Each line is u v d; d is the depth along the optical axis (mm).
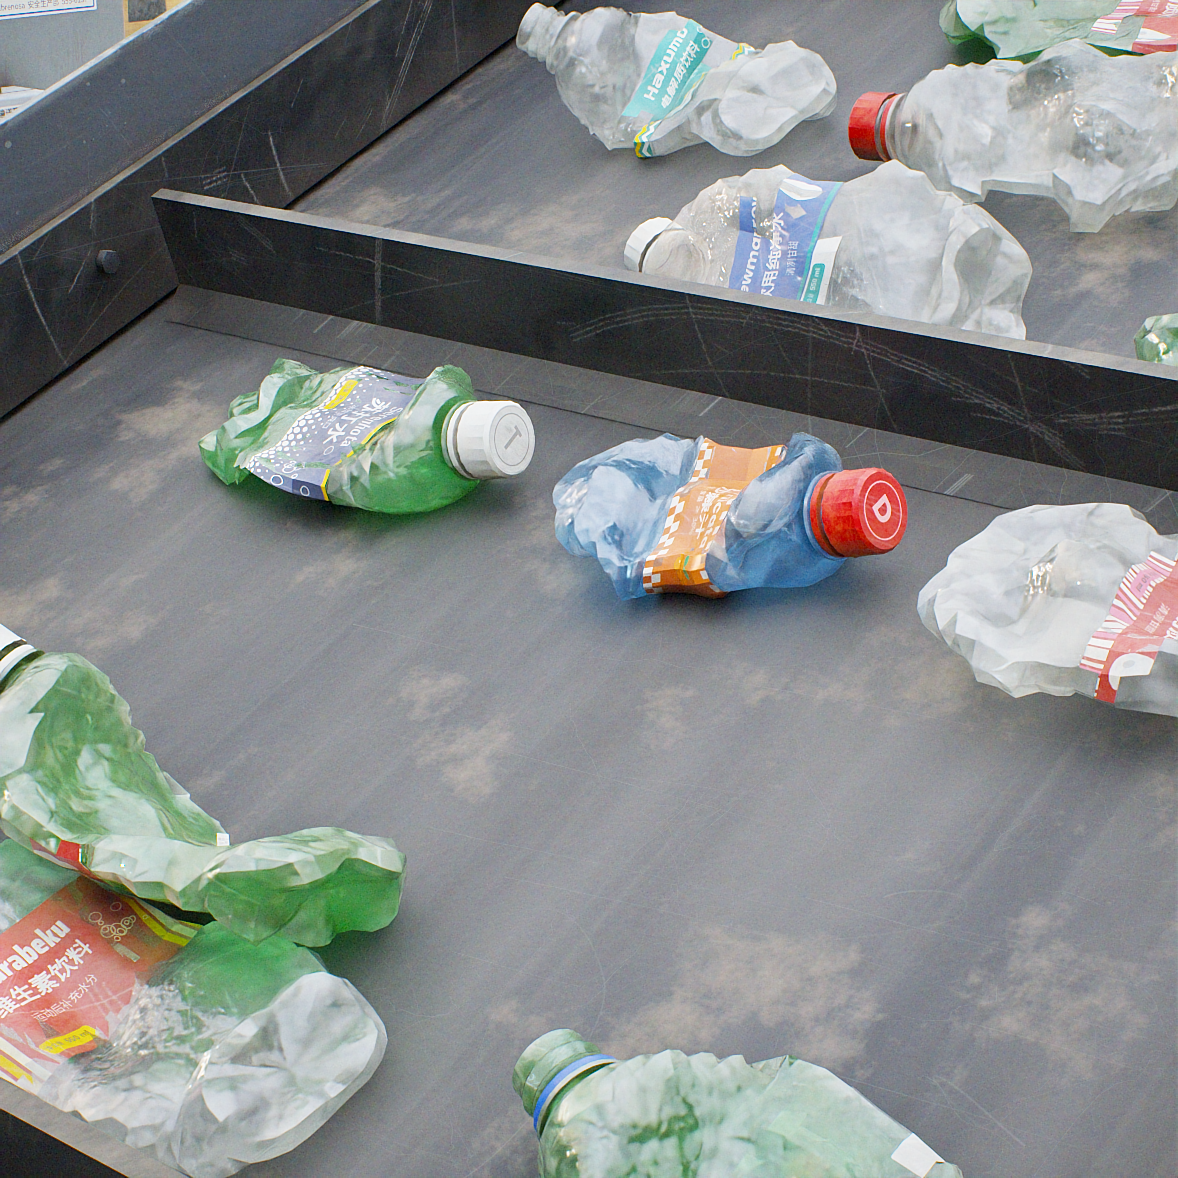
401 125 1311
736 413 990
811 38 1283
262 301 1156
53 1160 686
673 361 1002
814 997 735
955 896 755
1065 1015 707
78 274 1155
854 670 855
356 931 804
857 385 945
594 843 813
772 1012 734
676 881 789
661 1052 731
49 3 3356
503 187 1223
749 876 783
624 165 1213
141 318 1197
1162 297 1004
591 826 820
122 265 1175
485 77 1337
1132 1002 705
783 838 794
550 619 920
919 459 937
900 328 916
